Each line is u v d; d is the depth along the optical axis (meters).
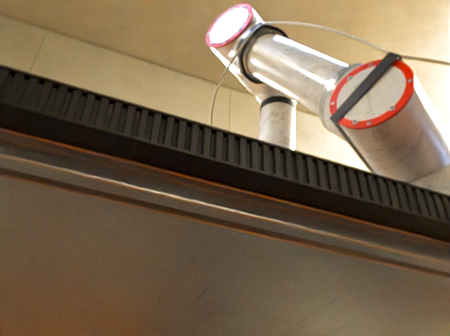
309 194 0.477
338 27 2.824
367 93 0.633
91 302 0.764
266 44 0.869
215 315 0.794
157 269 0.667
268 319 0.802
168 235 0.593
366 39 2.886
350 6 2.713
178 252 0.627
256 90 1.029
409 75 0.606
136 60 3.026
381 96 0.615
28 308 0.790
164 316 0.803
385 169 0.678
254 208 0.478
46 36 2.847
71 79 2.721
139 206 0.463
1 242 0.617
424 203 0.526
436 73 3.077
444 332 0.830
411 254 0.524
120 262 0.653
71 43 2.893
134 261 0.650
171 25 2.841
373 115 0.606
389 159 0.652
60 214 0.561
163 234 0.591
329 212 0.515
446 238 0.538
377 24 2.802
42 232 0.595
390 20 2.778
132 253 0.632
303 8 2.731
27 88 0.408
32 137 0.430
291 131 0.975
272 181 0.462
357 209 0.496
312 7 2.724
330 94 0.686
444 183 0.666
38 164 0.415
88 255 0.639
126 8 2.759
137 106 0.443
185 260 0.644
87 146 0.428
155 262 0.650
